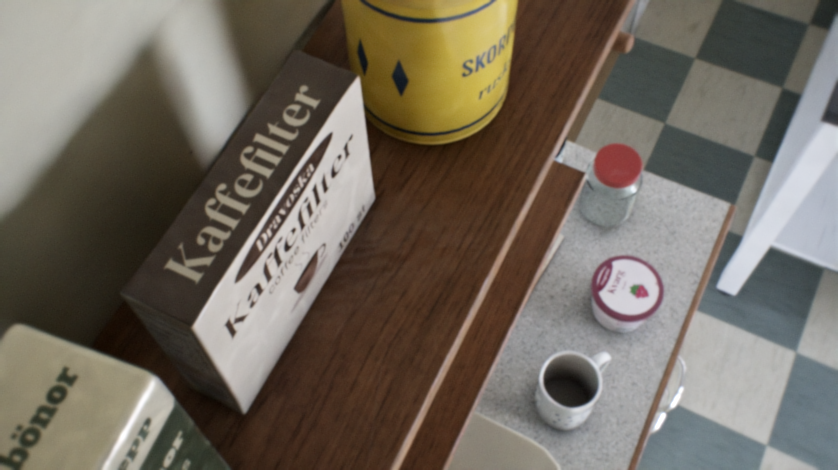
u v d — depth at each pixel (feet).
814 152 5.769
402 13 1.644
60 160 1.522
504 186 1.959
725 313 7.545
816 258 6.918
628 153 4.322
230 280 1.417
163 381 1.761
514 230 1.924
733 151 8.285
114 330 1.812
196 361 1.522
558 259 4.504
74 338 1.781
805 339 7.436
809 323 7.500
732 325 7.495
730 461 6.981
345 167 1.695
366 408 1.730
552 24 2.168
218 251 1.413
